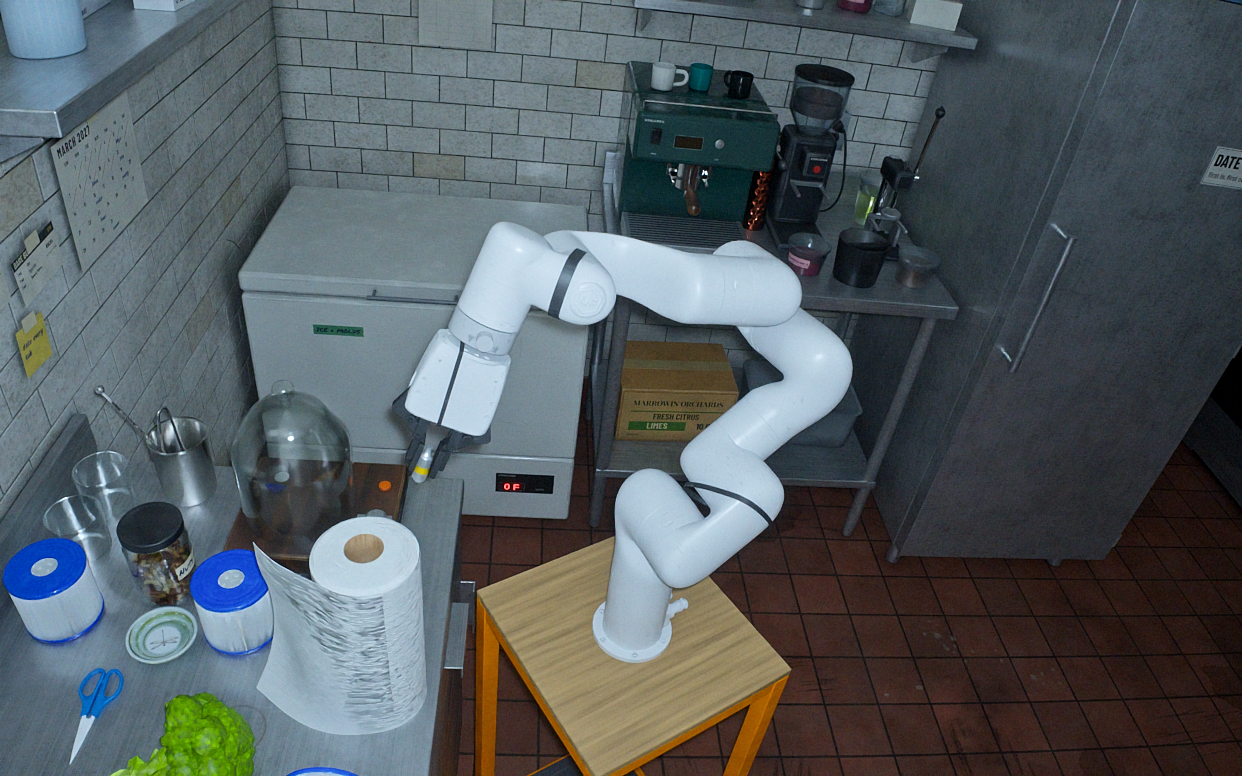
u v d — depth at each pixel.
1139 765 2.151
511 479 2.483
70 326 1.330
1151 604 2.634
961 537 2.471
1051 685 2.343
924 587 2.602
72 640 1.127
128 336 1.543
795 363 1.089
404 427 2.347
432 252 2.206
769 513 1.091
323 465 1.403
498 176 2.568
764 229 2.436
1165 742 2.215
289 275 2.047
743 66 2.401
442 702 1.292
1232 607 2.655
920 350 2.301
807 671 2.307
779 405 1.120
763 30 2.342
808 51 2.383
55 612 1.087
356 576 0.937
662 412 2.568
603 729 1.187
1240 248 1.914
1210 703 2.333
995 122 2.086
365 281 2.065
